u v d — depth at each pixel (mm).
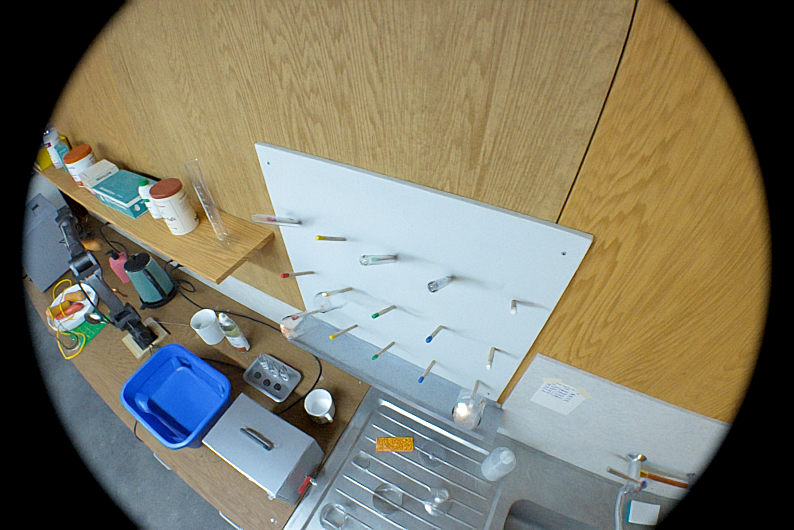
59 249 1439
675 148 348
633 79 327
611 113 361
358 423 1062
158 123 831
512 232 520
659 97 324
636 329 540
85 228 1783
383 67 458
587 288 538
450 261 629
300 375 1159
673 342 517
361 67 473
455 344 809
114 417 1825
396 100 484
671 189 378
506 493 908
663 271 451
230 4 494
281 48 511
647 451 735
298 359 1225
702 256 407
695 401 572
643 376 601
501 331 693
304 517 860
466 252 594
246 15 496
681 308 471
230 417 871
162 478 1607
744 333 433
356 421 1067
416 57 428
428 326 814
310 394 1049
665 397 607
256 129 666
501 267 578
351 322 1003
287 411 1084
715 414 563
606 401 685
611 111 360
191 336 1283
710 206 364
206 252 838
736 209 346
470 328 738
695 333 484
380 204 618
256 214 886
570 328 615
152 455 1691
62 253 1460
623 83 335
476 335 744
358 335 1040
